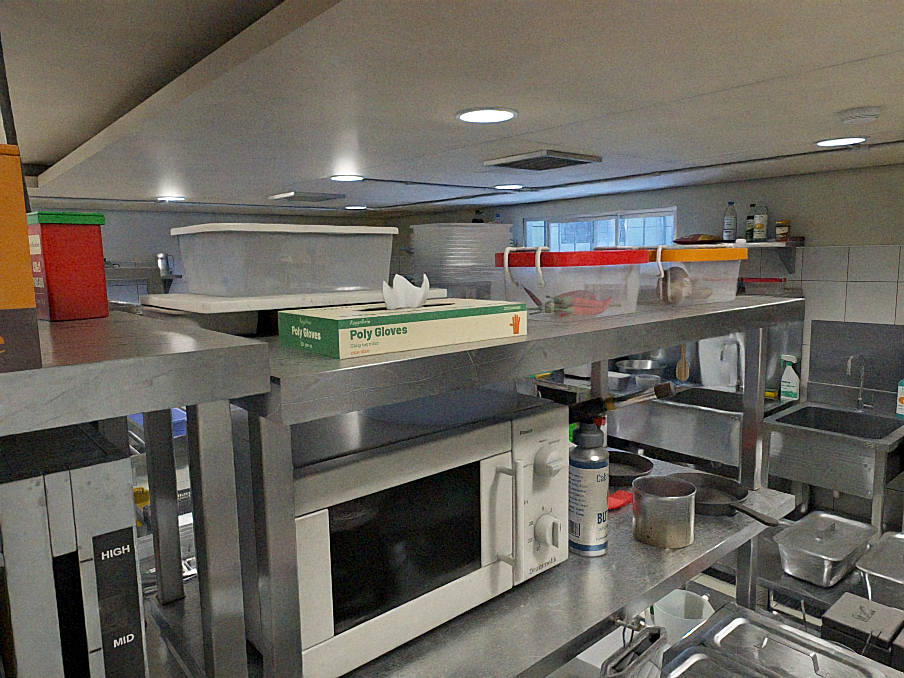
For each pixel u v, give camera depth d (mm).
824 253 3786
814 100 1932
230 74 1531
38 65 1916
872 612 1401
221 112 1921
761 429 1264
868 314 3643
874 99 1940
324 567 679
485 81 1636
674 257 1046
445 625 827
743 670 1083
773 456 3470
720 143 2669
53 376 402
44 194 4105
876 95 1889
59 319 708
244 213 6109
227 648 563
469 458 807
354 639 713
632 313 972
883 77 1690
